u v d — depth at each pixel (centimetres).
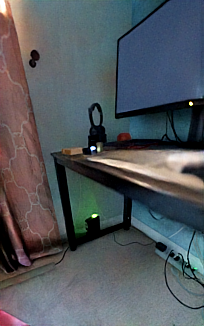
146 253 110.8
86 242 128.8
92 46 84.1
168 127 86.6
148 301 79.4
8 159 81.9
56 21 73.3
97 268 103.2
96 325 71.6
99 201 130.7
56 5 70.7
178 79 52.8
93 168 44.9
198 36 44.2
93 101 96.9
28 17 68.5
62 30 75.7
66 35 77.3
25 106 73.7
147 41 59.4
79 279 96.6
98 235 125.8
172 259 98.0
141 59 63.9
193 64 47.3
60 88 86.4
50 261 112.8
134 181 30.2
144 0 76.2
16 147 80.0
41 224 102.9
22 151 81.4
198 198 20.9
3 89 67.7
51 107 88.5
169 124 85.5
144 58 62.6
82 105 95.1
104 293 86.4
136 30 62.2
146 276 93.5
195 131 61.2
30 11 67.9
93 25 80.2
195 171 25.7
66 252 120.1
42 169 89.7
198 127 59.8
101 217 138.7
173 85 54.9
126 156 43.3
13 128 75.8
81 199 122.5
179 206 23.9
